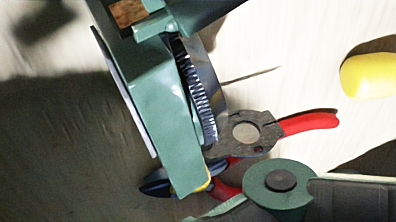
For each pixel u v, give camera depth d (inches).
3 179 7.43
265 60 8.27
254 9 7.17
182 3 3.54
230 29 7.26
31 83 6.25
